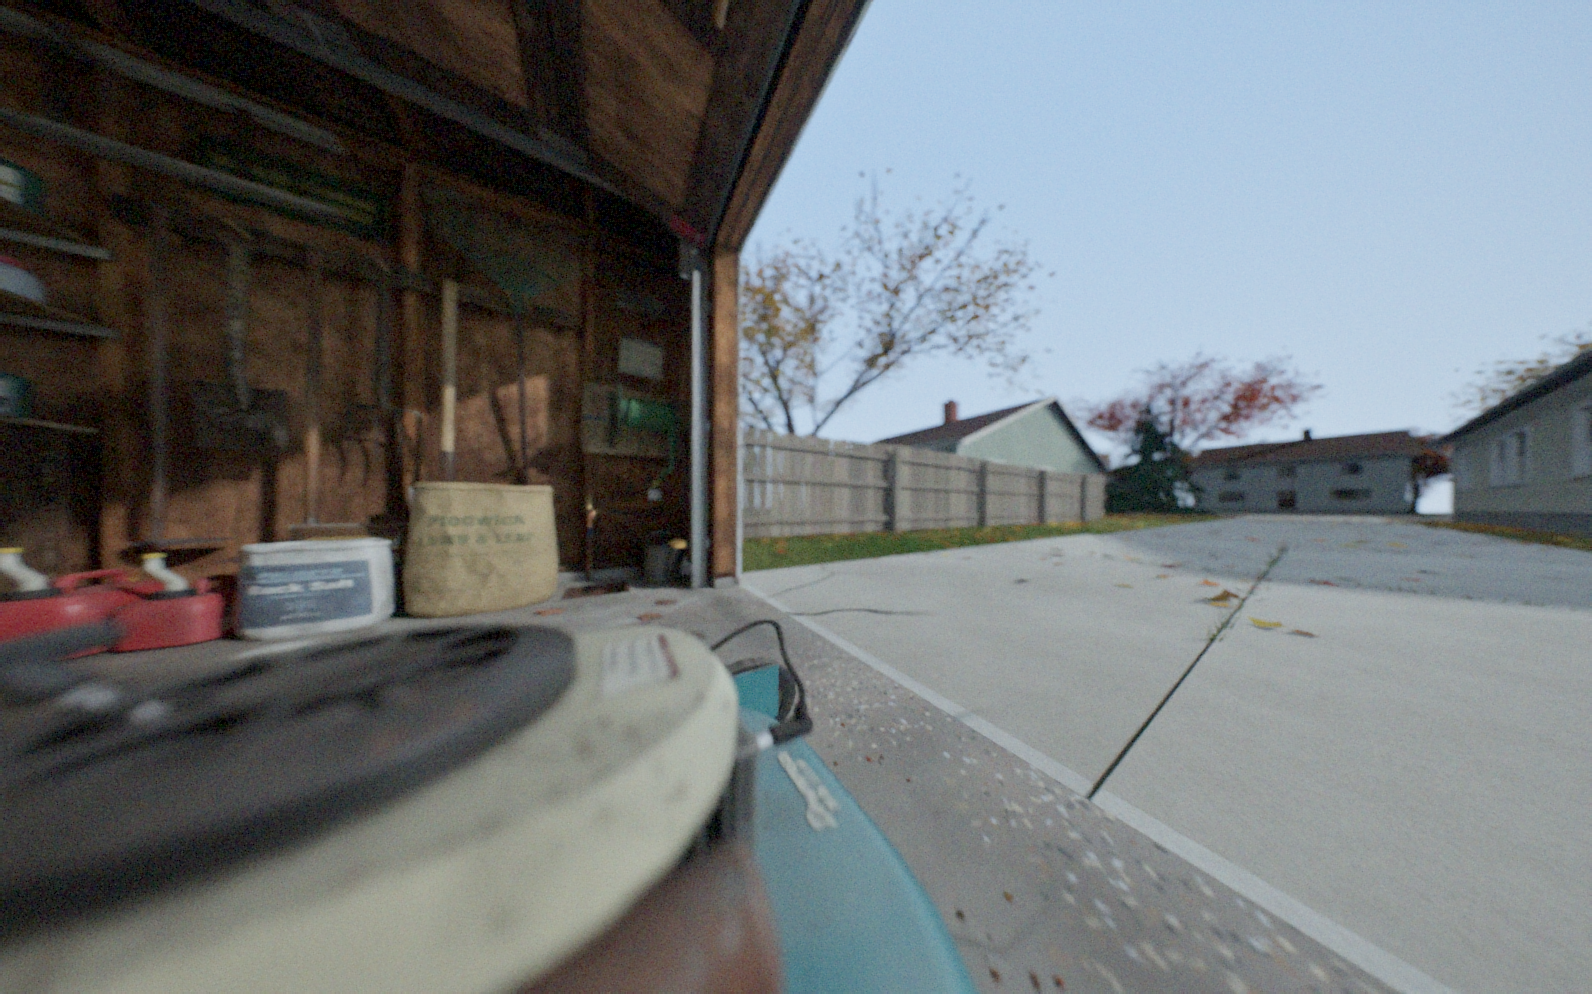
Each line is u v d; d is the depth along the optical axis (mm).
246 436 1121
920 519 5316
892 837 380
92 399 1051
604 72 969
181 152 1128
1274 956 280
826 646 897
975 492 6168
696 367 1515
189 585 1145
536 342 1644
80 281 1038
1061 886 331
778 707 543
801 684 281
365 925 88
